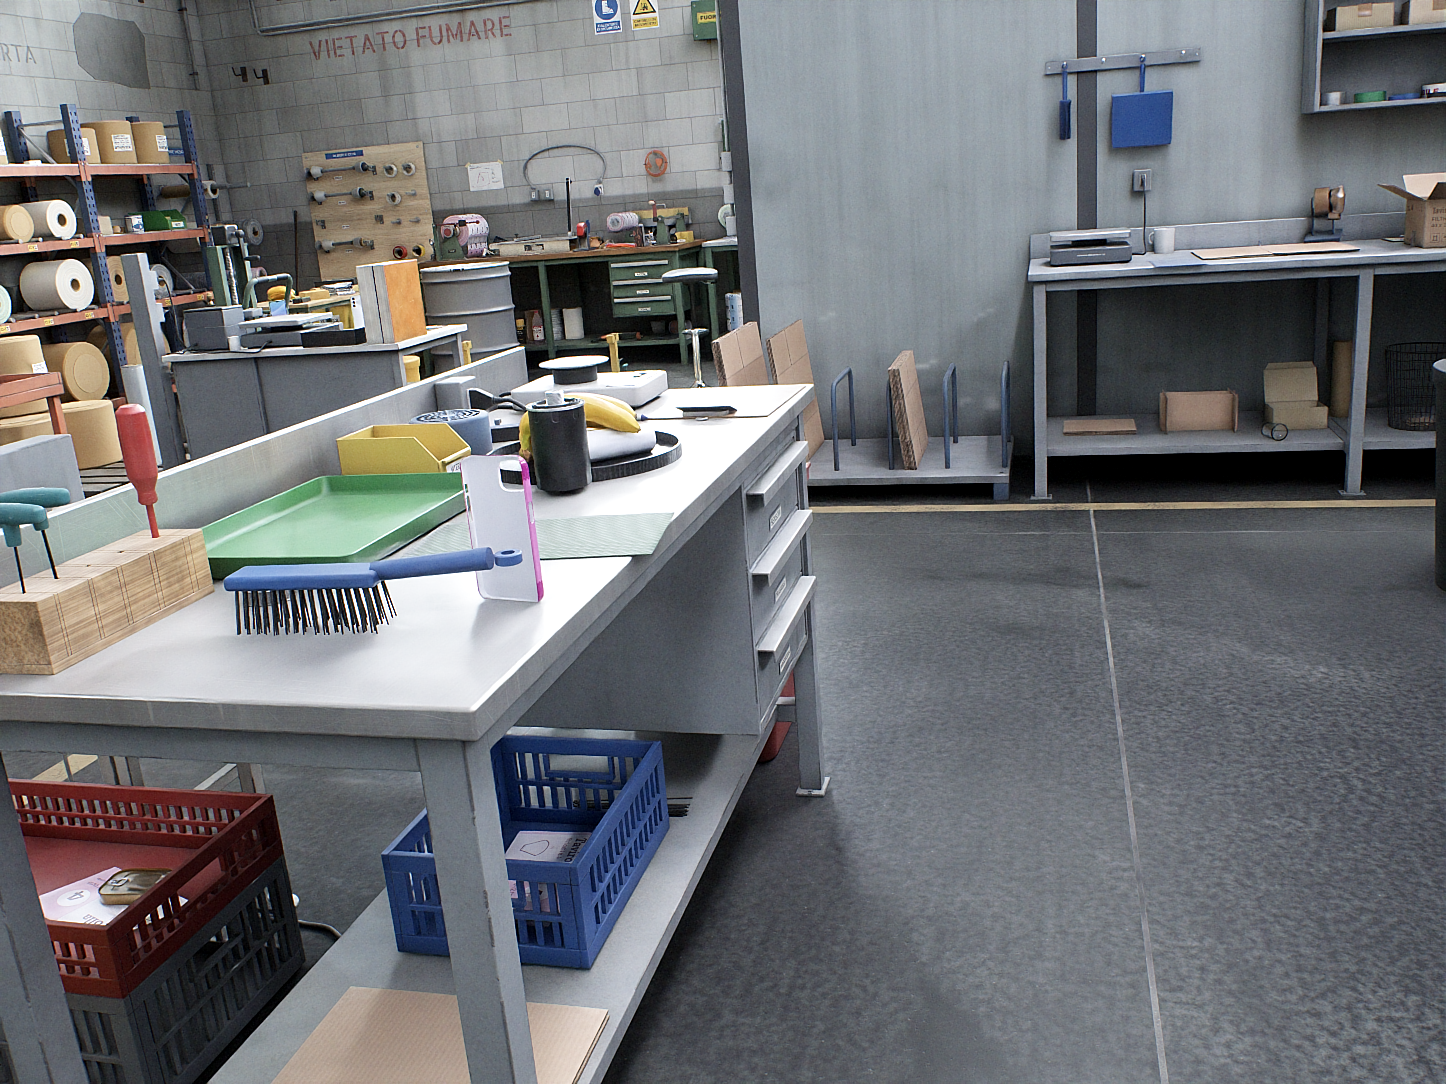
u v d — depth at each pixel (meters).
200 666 1.123
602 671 2.126
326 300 7.598
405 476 1.737
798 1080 1.774
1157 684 3.008
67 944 1.722
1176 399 4.885
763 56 5.289
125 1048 1.742
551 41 9.600
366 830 2.603
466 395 2.183
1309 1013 1.821
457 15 9.721
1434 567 3.660
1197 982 1.912
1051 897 2.169
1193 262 4.432
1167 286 5.157
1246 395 5.203
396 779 2.829
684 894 1.912
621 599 1.397
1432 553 3.784
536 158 9.896
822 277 5.498
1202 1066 1.734
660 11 9.336
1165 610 3.493
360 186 10.306
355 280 8.195
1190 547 4.033
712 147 9.533
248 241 10.278
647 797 2.001
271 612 1.264
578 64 9.600
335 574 1.164
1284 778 2.510
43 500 1.145
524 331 9.727
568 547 1.407
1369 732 2.674
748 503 2.019
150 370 5.403
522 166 9.943
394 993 1.691
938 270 5.367
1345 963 1.926
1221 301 5.122
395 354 5.098
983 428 5.514
